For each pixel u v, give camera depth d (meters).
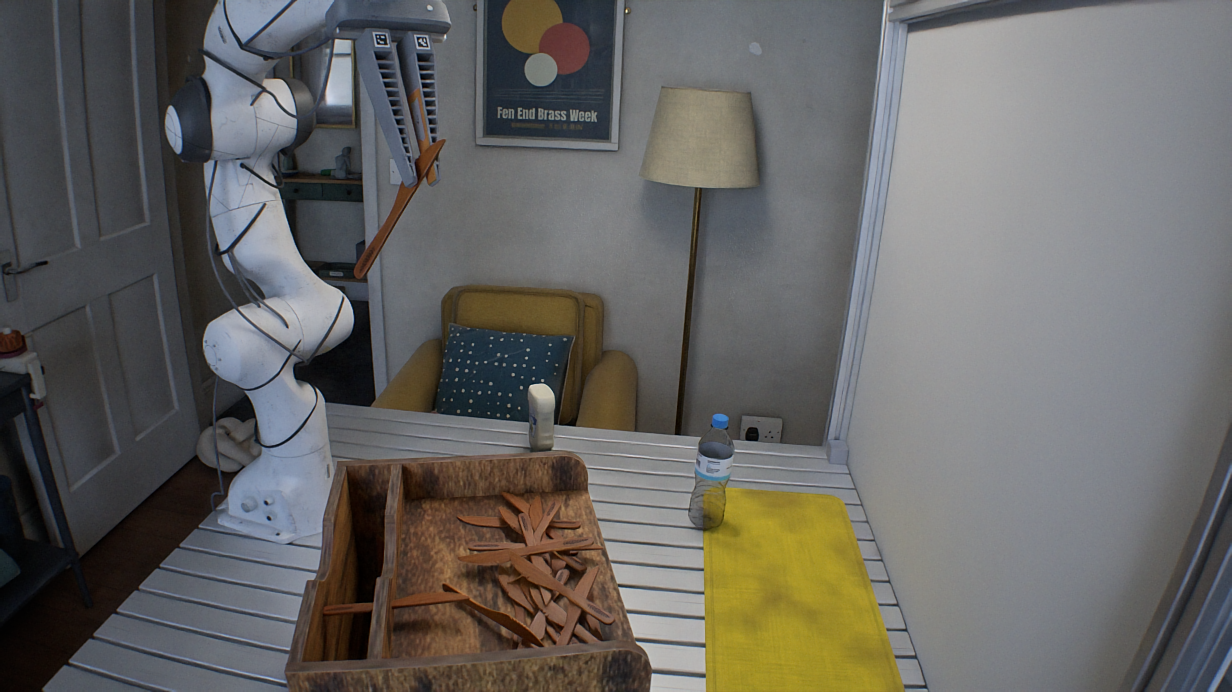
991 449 0.805
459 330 2.210
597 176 2.387
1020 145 0.774
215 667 0.859
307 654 0.595
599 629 0.702
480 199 2.447
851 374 1.443
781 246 2.412
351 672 0.566
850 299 1.393
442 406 2.117
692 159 1.987
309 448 1.120
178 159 2.778
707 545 1.190
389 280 2.574
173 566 1.032
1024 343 0.745
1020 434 0.737
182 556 1.057
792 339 2.517
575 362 2.329
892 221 1.276
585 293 2.434
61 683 0.780
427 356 2.380
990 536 0.782
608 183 2.392
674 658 0.950
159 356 2.585
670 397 2.631
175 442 2.706
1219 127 0.439
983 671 0.748
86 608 1.947
